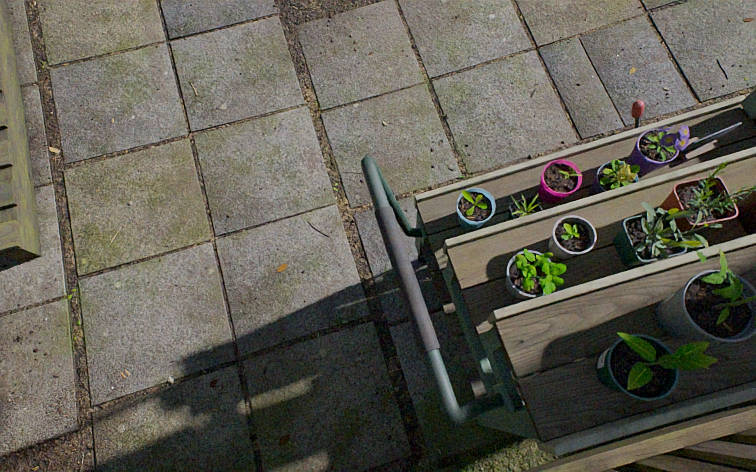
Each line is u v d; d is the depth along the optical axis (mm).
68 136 1954
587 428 760
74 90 2018
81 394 1650
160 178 1883
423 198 1265
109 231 1822
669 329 778
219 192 1859
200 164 1899
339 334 1674
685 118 1304
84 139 1948
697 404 719
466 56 2008
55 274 1774
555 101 1926
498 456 1543
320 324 1686
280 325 1691
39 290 1758
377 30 2065
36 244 1788
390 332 1672
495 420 1127
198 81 2015
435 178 1844
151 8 2133
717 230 1035
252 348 1671
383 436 1568
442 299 1419
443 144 1887
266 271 1754
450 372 1620
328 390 1617
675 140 1143
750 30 1984
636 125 1414
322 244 1777
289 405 1607
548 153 1862
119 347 1689
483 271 1025
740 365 781
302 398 1613
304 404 1607
